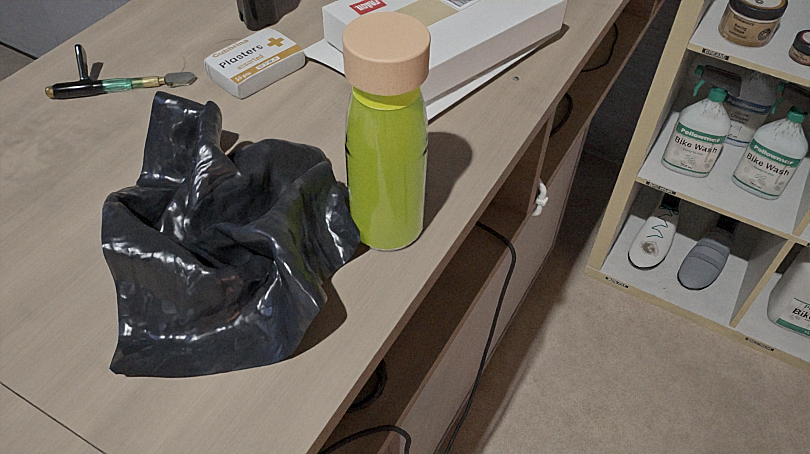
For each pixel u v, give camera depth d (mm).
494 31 714
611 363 1674
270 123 699
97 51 772
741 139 1599
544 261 1790
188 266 513
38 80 735
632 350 1700
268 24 813
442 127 702
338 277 574
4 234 594
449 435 1541
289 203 529
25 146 667
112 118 698
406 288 568
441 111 719
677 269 1823
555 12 762
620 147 2122
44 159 656
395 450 938
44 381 504
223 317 533
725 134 1448
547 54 792
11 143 669
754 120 1554
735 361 1687
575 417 1578
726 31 1277
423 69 466
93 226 603
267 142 603
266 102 721
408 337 756
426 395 1132
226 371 511
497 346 1697
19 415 486
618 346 1706
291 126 697
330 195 593
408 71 455
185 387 504
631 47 1134
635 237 1834
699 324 1752
